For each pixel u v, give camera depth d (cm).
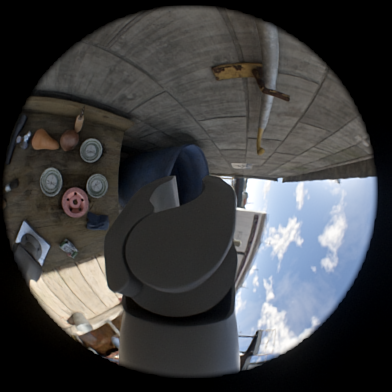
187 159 83.6
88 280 59.7
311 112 11.6
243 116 32.1
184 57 10.0
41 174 9.8
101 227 33.0
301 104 11.9
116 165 39.6
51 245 11.3
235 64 9.9
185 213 5.5
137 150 90.6
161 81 17.9
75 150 21.4
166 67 12.9
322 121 10.6
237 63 9.6
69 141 15.4
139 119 38.8
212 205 6.0
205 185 8.4
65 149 15.9
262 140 48.2
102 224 33.1
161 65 12.1
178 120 41.5
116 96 19.9
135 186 53.1
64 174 19.0
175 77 16.8
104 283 79.8
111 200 39.1
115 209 41.2
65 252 15.9
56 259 11.3
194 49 7.6
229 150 78.9
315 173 70.5
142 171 51.7
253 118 31.1
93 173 30.3
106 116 23.8
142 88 19.6
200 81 18.2
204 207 5.9
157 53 8.1
